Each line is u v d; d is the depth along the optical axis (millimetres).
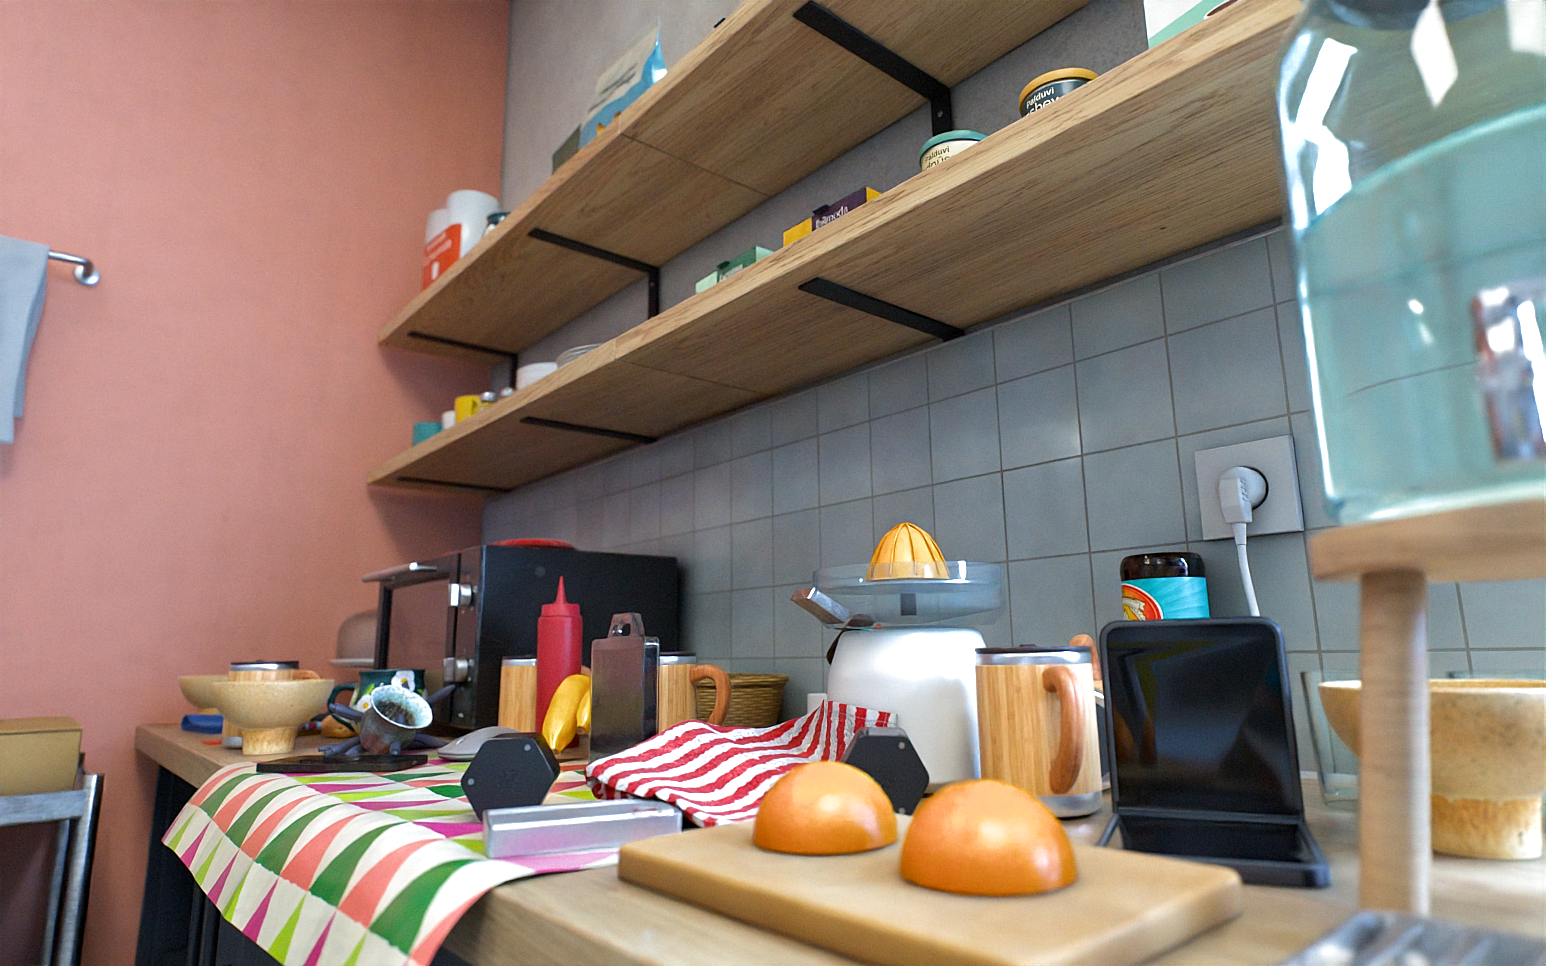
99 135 1712
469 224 1864
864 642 696
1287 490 737
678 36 1655
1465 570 345
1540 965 245
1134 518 849
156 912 1551
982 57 1050
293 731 1072
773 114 1154
